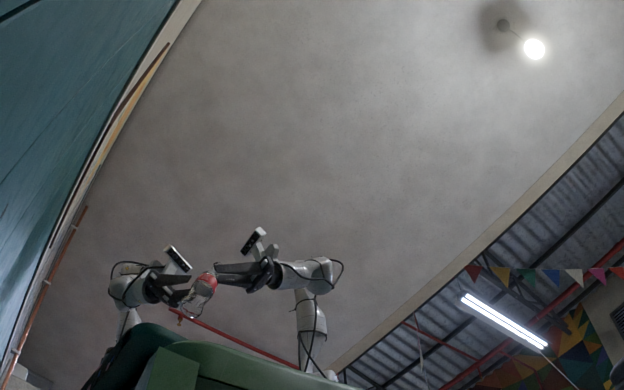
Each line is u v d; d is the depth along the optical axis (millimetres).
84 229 3198
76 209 2393
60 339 3830
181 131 2842
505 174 3095
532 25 2550
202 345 436
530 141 2966
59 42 233
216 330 3662
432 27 2560
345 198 3146
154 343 815
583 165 5468
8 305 760
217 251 3339
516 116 2868
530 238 5974
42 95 266
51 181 560
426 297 3664
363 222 3254
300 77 2699
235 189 3076
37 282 1843
